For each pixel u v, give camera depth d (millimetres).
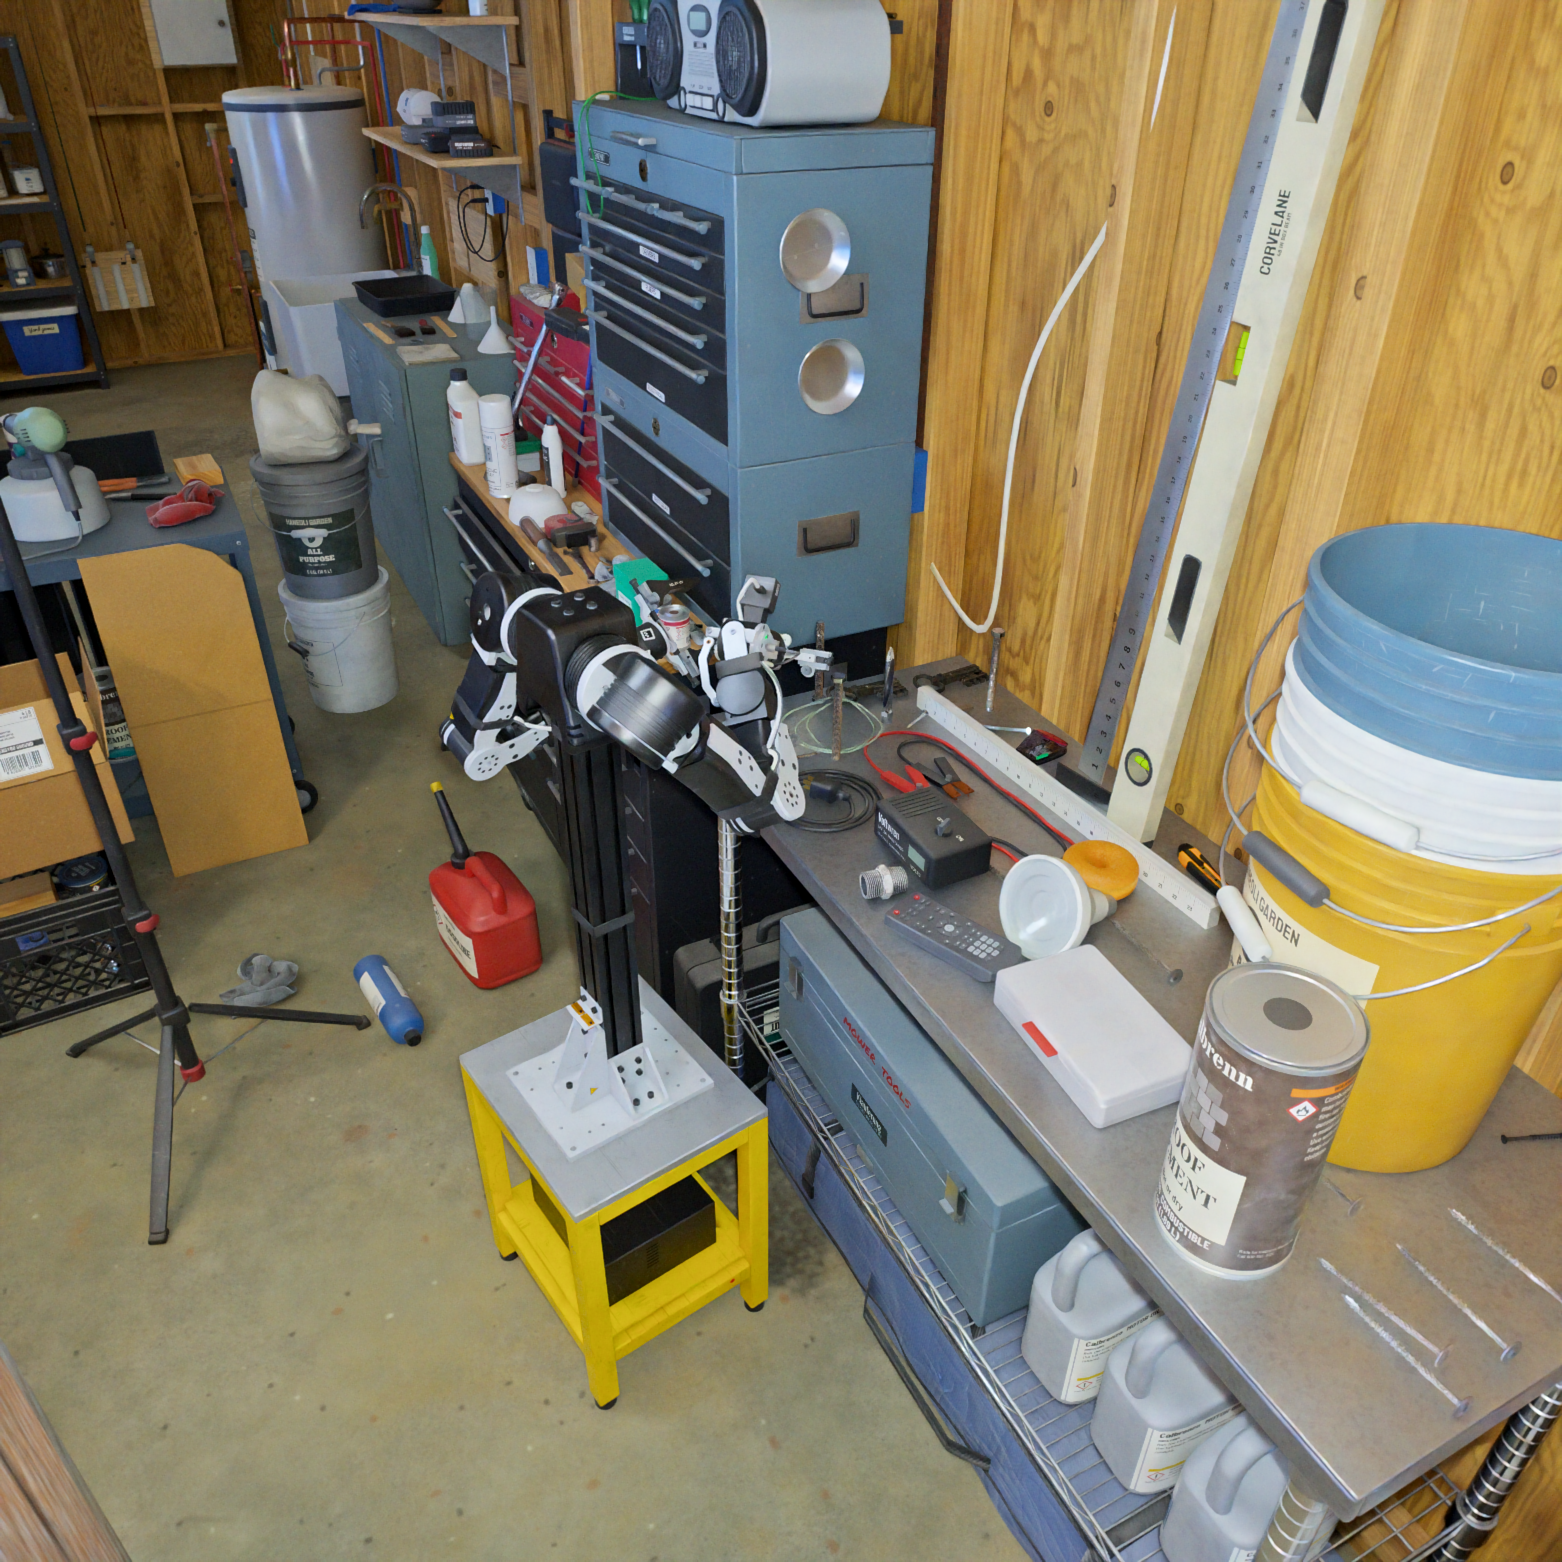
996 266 1894
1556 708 867
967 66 1728
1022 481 1967
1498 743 894
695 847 2186
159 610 2768
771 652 1585
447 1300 2052
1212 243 1510
